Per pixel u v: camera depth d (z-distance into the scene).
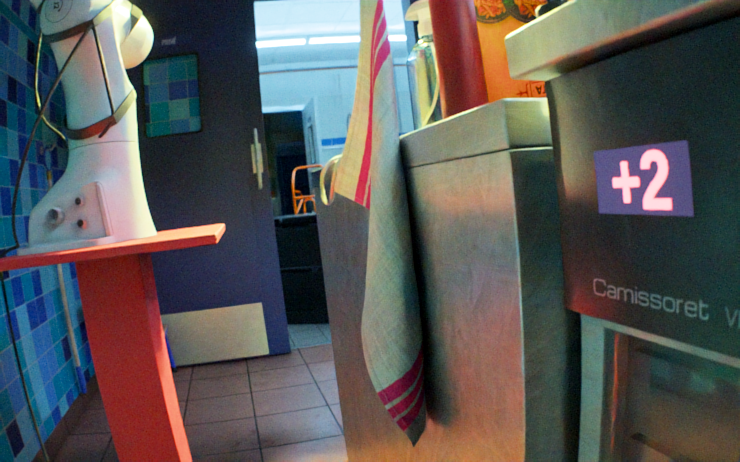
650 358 0.341
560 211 0.369
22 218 1.719
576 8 0.283
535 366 0.410
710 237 0.231
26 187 1.786
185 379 2.540
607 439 0.384
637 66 0.266
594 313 0.339
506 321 0.429
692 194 0.241
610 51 0.286
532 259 0.404
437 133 0.523
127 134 0.701
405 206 0.617
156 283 2.679
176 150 2.677
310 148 6.766
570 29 0.294
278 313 2.853
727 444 0.271
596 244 0.331
